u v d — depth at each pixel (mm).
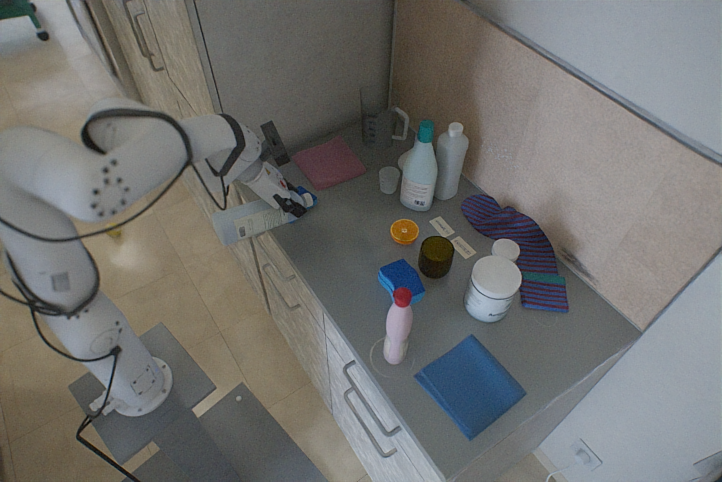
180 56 1333
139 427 1005
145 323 2134
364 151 1465
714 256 886
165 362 1090
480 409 985
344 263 1214
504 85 1131
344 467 1783
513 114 1146
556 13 959
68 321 798
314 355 1594
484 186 1349
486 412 982
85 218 626
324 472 1772
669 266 974
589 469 1538
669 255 963
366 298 1153
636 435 1296
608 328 1110
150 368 984
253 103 1321
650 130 886
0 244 2391
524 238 1259
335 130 1557
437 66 1302
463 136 1222
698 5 760
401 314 922
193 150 830
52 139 636
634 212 987
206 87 1226
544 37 1005
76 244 707
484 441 959
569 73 972
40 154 619
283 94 1355
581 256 1160
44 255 669
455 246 1247
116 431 1000
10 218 641
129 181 649
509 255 1166
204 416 1880
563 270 1205
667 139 867
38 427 1870
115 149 636
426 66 1340
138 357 932
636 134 911
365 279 1185
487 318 1097
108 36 2268
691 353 1038
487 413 981
